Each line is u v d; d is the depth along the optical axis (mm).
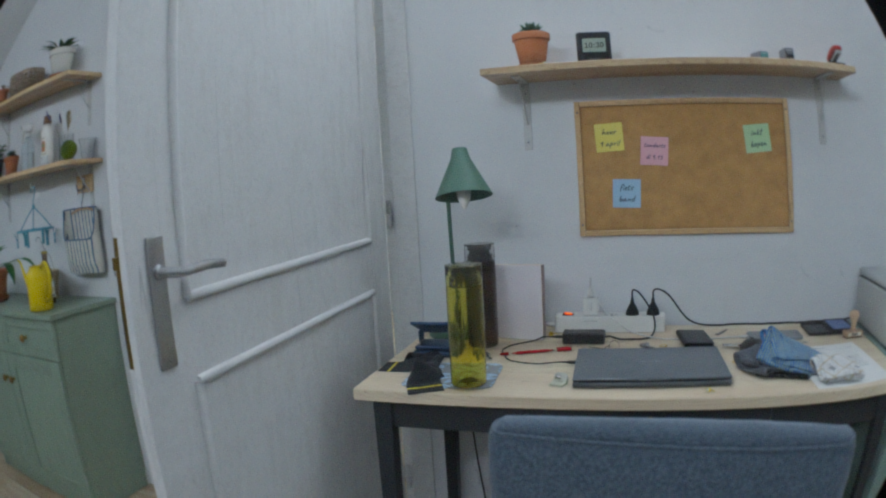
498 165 1753
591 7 1611
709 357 1254
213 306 1047
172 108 930
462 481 1919
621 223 1662
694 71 1489
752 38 1486
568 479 604
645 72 1526
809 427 507
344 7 1570
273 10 1231
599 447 587
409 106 1793
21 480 2167
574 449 596
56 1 2224
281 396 1254
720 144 1550
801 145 1486
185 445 947
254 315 1171
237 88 1118
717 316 1623
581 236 1710
